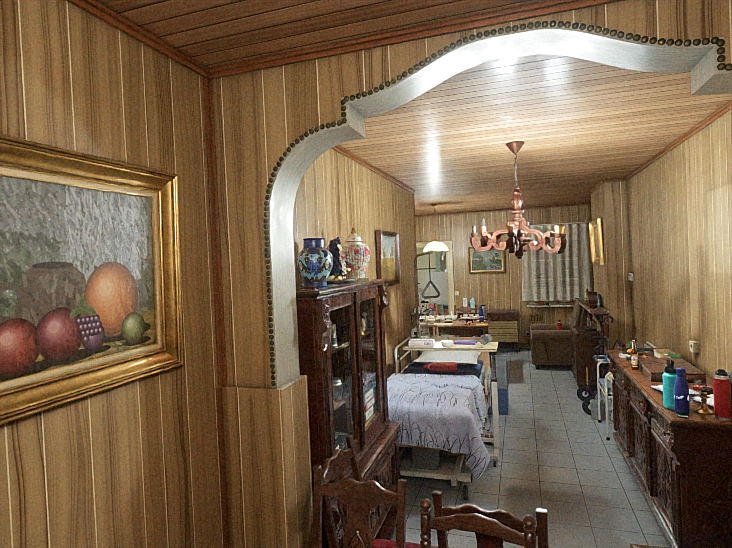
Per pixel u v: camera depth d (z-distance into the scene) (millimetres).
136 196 1670
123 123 1655
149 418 1719
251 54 1964
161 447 1770
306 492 2226
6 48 1282
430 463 3920
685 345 3964
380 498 1916
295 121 1996
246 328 2100
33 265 1314
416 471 3738
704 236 3468
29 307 1303
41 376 1326
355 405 2834
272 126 2030
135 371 1622
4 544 1231
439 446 3466
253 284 2082
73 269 1432
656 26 1578
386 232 4685
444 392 3760
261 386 2085
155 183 1736
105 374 1519
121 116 1648
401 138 3447
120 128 1642
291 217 2240
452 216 9537
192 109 2012
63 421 1400
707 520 2593
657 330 4772
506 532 1608
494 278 9320
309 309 2356
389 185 5064
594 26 1635
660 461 3024
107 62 1600
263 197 2054
